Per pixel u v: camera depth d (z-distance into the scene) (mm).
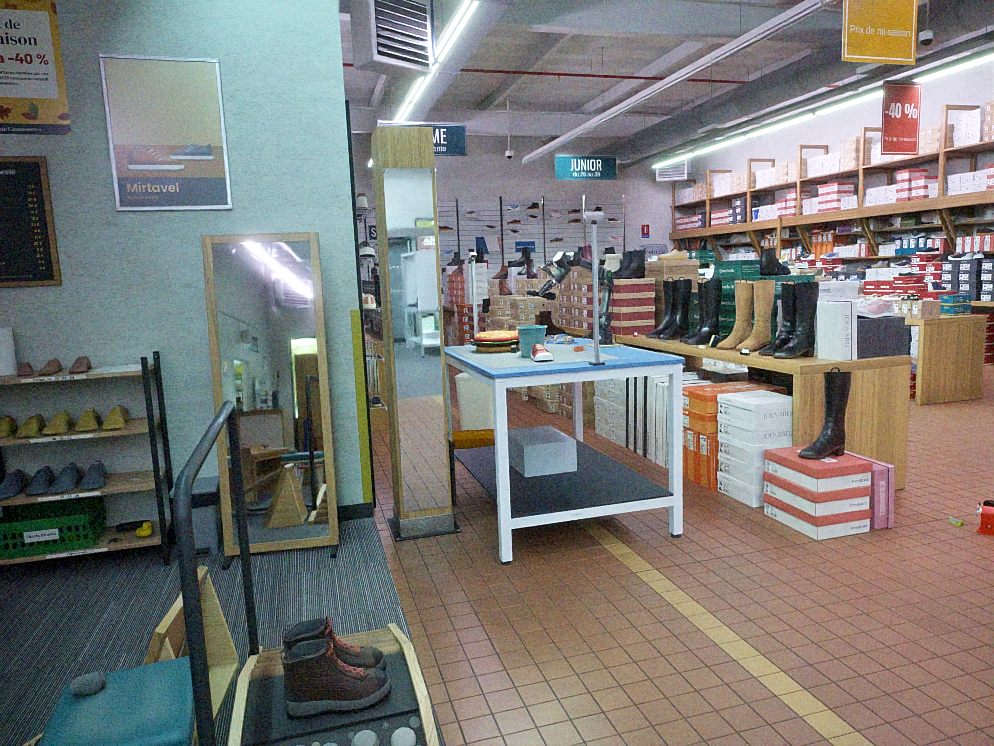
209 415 3630
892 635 2487
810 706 2108
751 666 2330
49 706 2262
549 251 14820
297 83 3547
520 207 14517
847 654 2379
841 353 3843
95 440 3492
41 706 2263
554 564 3207
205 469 3658
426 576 3132
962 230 9182
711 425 4156
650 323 5912
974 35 8233
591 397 5916
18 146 3242
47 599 3051
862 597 2781
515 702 2185
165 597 3024
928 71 7768
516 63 9678
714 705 2131
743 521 3650
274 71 3509
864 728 2000
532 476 3805
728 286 5033
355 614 2802
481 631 2629
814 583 2916
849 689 2184
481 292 11135
